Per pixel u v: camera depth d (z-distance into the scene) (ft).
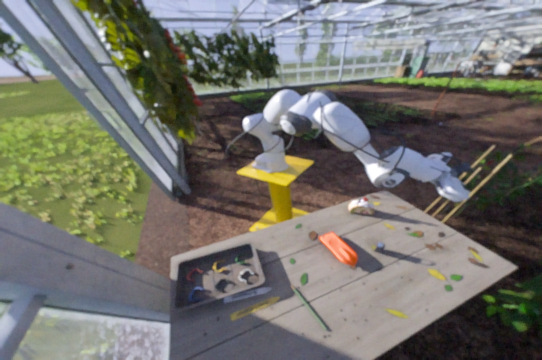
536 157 8.029
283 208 4.427
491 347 2.776
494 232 4.537
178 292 1.709
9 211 1.295
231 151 10.152
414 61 31.713
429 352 2.761
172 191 6.578
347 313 1.559
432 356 2.723
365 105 17.282
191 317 1.588
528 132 10.496
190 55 20.834
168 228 5.507
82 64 3.664
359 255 2.014
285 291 1.733
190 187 7.290
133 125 4.722
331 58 28.412
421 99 18.344
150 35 4.602
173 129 7.606
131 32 4.875
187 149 9.985
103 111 4.173
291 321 1.529
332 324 1.499
